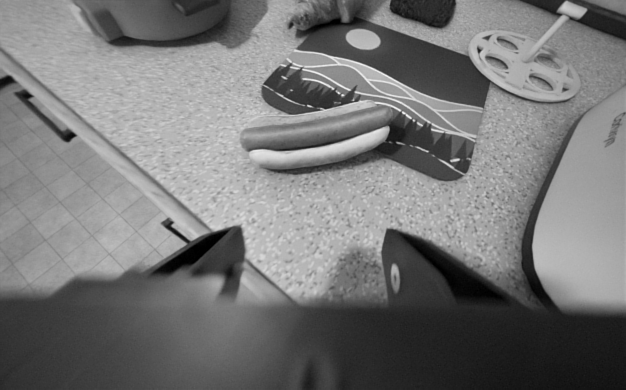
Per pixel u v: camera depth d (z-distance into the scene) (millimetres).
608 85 302
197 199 196
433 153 228
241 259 98
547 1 373
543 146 247
